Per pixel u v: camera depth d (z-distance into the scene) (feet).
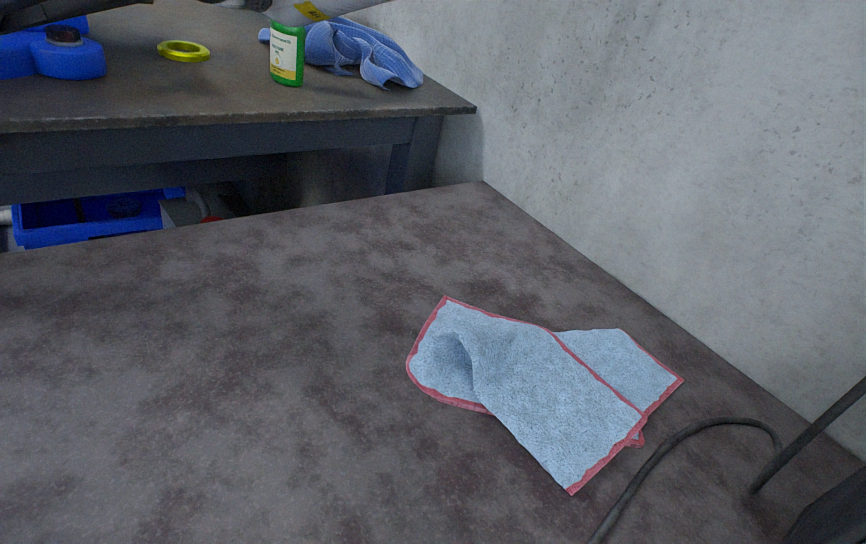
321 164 3.684
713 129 1.477
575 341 1.412
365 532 0.906
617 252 1.840
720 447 1.268
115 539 0.811
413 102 2.039
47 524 0.806
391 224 1.787
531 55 1.940
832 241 1.310
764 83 1.348
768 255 1.439
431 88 2.257
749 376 1.563
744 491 1.172
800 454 1.311
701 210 1.561
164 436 0.968
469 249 1.767
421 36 2.437
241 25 2.404
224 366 1.132
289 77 1.835
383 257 1.612
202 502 0.886
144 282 1.288
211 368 1.119
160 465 0.922
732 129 1.437
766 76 1.340
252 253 1.480
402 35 2.554
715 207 1.525
